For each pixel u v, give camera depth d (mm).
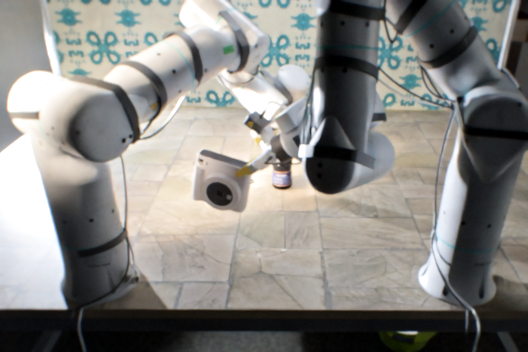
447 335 2243
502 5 1913
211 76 982
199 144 1736
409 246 1198
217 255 1148
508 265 1138
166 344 2157
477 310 1001
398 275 1096
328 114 818
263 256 1148
